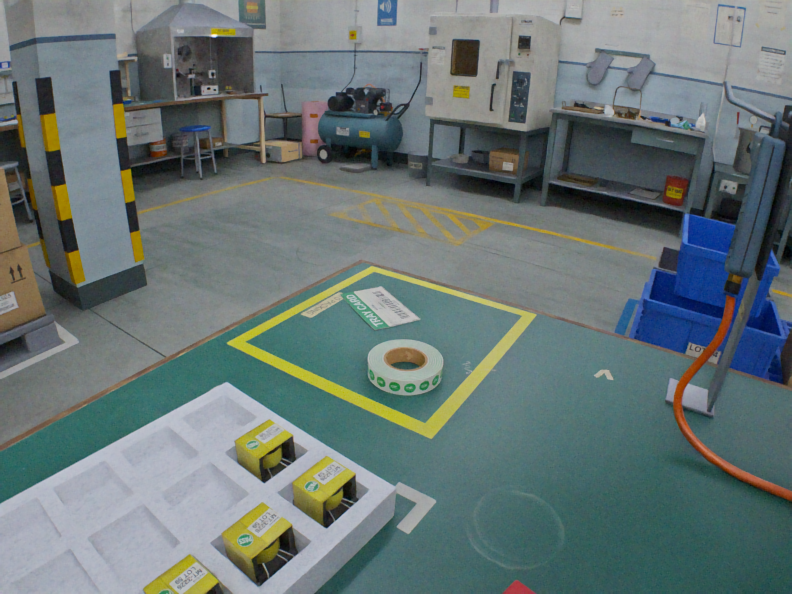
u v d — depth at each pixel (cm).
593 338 55.3
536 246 308.8
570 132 418.4
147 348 184.5
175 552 25.5
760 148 32.8
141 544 27.7
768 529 29.8
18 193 337.2
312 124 542.3
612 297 244.2
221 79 500.8
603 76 388.0
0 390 152.1
